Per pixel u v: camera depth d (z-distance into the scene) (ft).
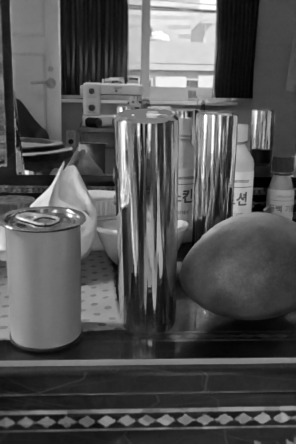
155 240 1.190
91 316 1.384
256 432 1.224
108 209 1.975
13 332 1.210
